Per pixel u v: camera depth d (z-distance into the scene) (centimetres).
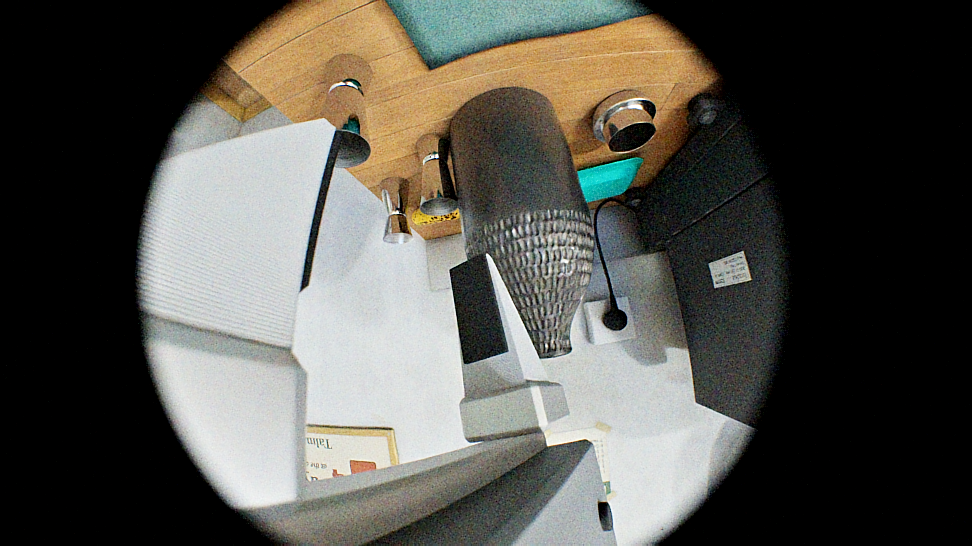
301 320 65.4
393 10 13.8
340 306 63.6
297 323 65.5
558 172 20.3
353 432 56.1
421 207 28.3
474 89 22.3
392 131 26.3
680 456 42.6
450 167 34.5
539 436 6.1
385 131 26.1
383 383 58.0
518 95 21.6
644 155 35.0
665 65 19.3
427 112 24.4
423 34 15.9
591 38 17.3
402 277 61.5
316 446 57.5
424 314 58.9
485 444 5.3
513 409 5.9
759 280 22.1
